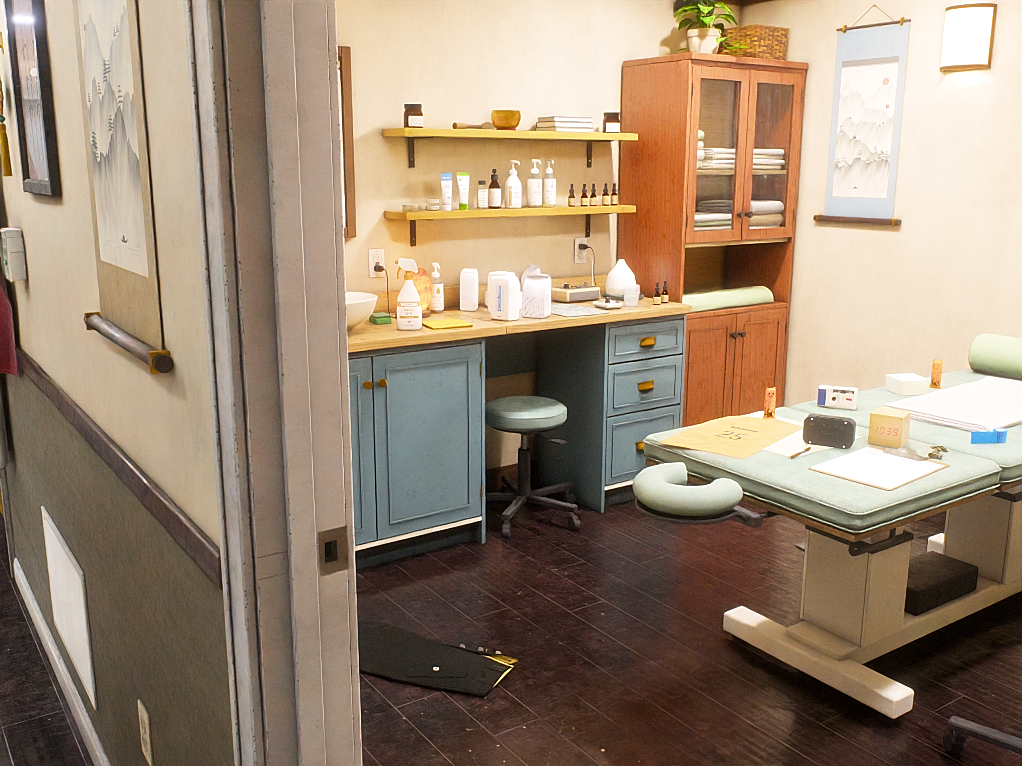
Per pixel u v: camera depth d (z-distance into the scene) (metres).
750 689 2.774
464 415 3.668
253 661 1.201
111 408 1.774
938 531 3.973
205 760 1.506
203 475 1.319
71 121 1.758
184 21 1.148
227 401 1.137
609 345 4.021
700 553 3.742
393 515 3.569
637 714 2.646
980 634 3.102
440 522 3.696
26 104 2.089
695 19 4.625
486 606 3.290
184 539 1.392
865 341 4.411
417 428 3.559
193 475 1.361
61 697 2.724
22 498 3.107
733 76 4.226
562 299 4.256
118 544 1.876
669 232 4.288
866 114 4.259
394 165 3.865
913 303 4.187
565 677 2.836
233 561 1.196
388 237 3.908
